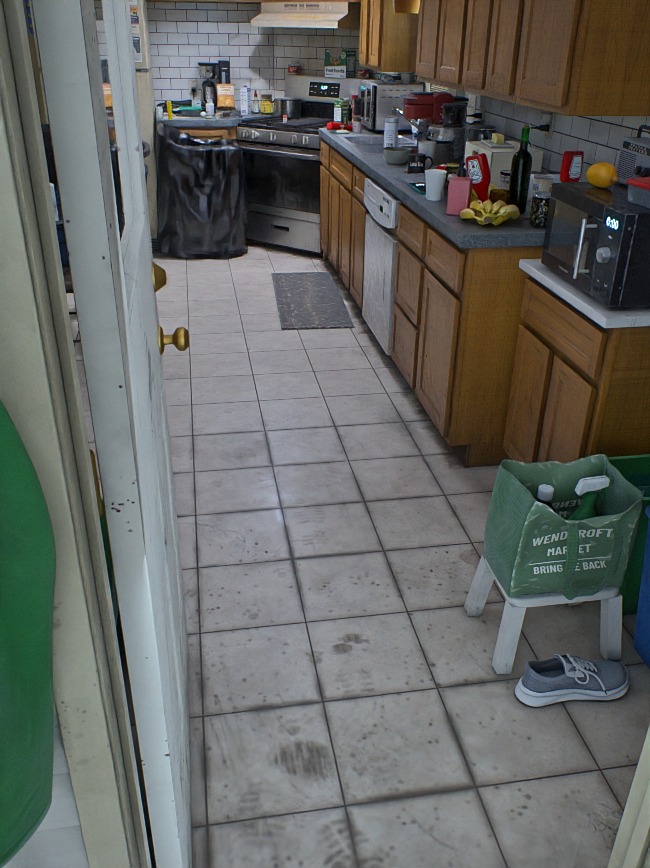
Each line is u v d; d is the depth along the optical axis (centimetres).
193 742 188.5
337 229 491.2
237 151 543.9
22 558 74.1
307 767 182.6
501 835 167.9
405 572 248.5
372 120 501.7
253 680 206.6
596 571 201.7
